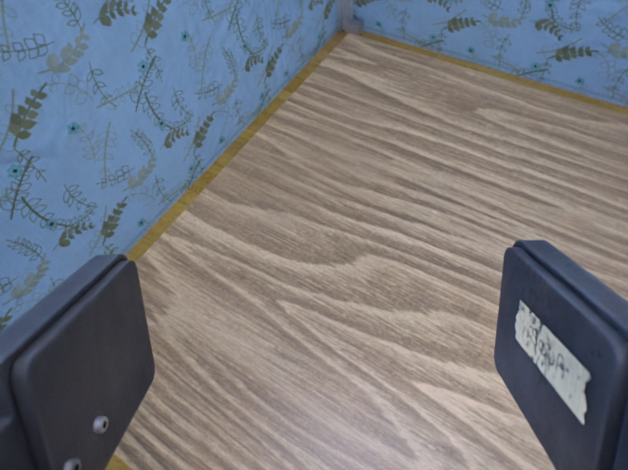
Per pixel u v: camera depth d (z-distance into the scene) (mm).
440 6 667
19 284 445
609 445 63
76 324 72
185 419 442
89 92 424
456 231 537
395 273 512
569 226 530
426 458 408
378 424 427
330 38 767
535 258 84
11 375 60
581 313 66
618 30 565
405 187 579
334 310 493
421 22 702
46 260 461
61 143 421
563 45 614
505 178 575
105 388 80
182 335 490
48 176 423
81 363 73
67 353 69
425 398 436
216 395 452
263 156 627
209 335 488
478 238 530
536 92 656
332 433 425
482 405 429
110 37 419
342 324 484
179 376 466
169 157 551
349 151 620
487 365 449
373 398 440
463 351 459
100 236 509
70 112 416
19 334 64
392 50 734
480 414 425
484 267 509
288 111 673
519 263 87
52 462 65
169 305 511
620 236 518
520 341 87
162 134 525
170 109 520
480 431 417
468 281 501
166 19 464
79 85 412
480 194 564
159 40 467
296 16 656
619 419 61
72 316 71
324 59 735
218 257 541
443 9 667
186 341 486
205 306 507
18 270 438
